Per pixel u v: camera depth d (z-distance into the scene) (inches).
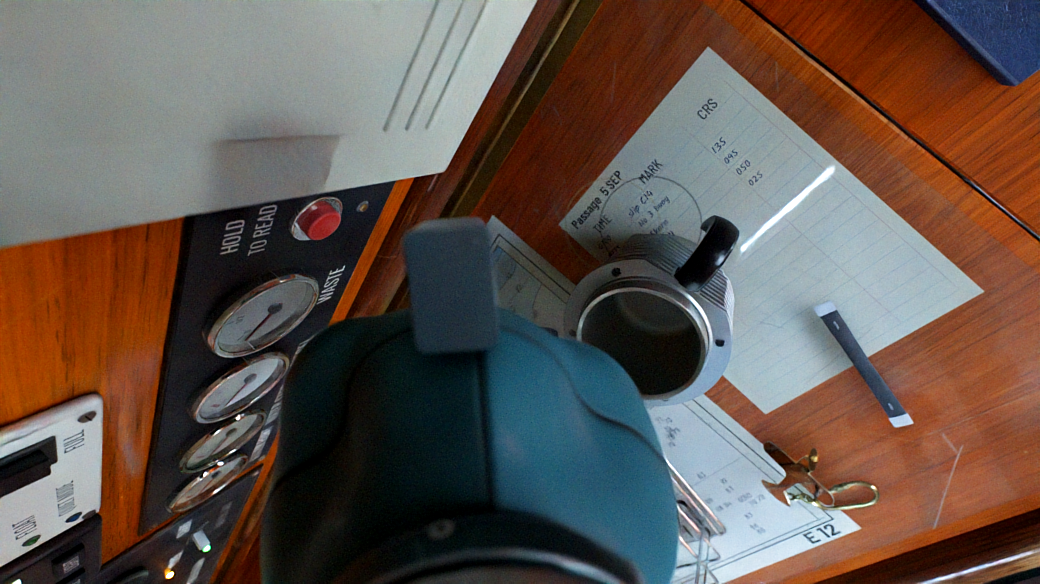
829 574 17.15
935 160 11.29
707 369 11.94
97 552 10.05
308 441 3.89
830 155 12.06
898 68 10.87
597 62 13.43
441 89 5.52
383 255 10.07
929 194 11.56
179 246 5.97
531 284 17.37
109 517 10.11
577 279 16.51
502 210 16.62
